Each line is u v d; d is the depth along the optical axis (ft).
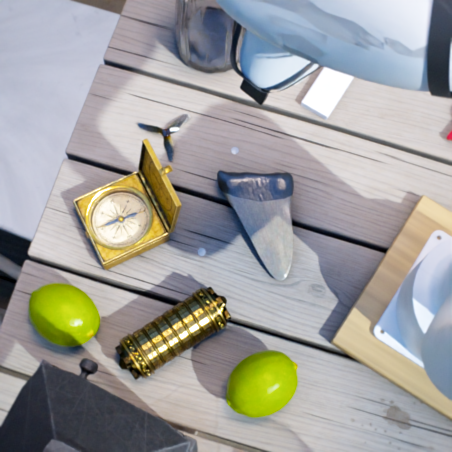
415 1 1.202
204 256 2.845
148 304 2.794
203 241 2.859
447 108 3.021
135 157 2.936
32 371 2.722
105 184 2.906
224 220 2.881
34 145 3.937
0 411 2.682
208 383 2.728
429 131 2.994
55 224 2.862
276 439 2.683
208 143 2.958
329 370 2.749
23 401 2.004
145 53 3.049
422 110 3.016
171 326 2.635
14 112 3.981
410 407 2.721
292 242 2.821
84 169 2.919
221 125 2.978
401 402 2.725
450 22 1.186
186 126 2.973
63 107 3.994
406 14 1.213
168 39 3.067
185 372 2.736
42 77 4.035
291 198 2.843
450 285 2.377
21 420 1.971
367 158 2.958
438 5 1.186
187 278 2.822
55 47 4.082
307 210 2.899
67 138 3.951
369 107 3.013
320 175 2.936
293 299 2.812
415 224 2.843
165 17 3.093
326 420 2.704
